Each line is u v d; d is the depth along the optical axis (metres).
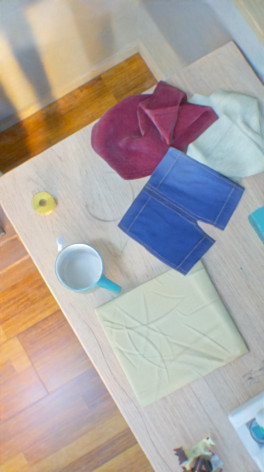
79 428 1.911
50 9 1.622
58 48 1.817
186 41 1.611
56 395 1.928
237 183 1.249
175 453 1.127
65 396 1.927
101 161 1.270
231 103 1.252
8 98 1.918
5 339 1.960
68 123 2.060
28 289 1.981
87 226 1.250
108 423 1.910
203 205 1.244
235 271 1.226
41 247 1.247
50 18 1.658
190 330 1.202
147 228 1.242
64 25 1.726
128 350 1.200
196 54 1.594
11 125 2.058
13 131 2.063
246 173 1.246
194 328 1.202
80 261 1.233
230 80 1.286
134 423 1.189
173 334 1.202
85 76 2.035
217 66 1.292
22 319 1.968
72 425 1.913
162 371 1.191
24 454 1.905
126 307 1.213
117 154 1.261
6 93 1.884
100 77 2.081
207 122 1.263
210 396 1.192
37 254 1.245
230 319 1.200
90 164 1.270
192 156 1.237
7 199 1.265
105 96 2.070
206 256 1.233
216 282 1.224
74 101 2.071
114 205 1.255
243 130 1.239
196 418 1.187
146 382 1.188
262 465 1.095
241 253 1.231
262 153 1.218
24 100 1.987
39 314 1.968
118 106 1.272
